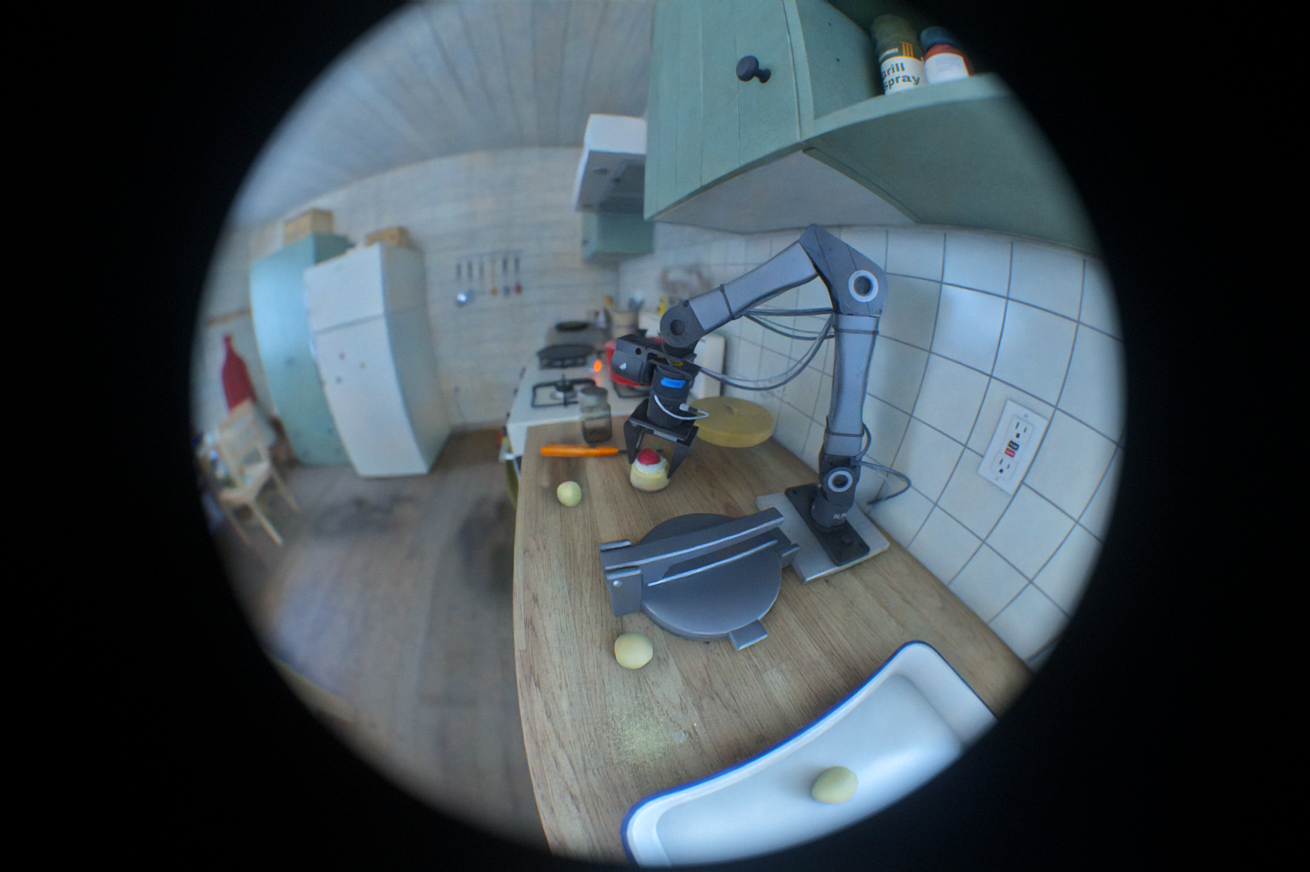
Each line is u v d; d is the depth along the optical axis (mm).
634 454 538
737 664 234
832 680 190
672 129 400
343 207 1174
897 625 229
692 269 1053
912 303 327
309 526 924
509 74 735
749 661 236
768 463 618
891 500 389
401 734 278
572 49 651
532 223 1949
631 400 915
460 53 466
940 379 299
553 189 1879
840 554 348
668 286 1303
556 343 1675
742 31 160
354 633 551
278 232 844
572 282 2251
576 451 620
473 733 419
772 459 633
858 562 345
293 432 1248
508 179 1723
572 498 476
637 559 273
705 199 416
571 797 83
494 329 2174
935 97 56
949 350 279
